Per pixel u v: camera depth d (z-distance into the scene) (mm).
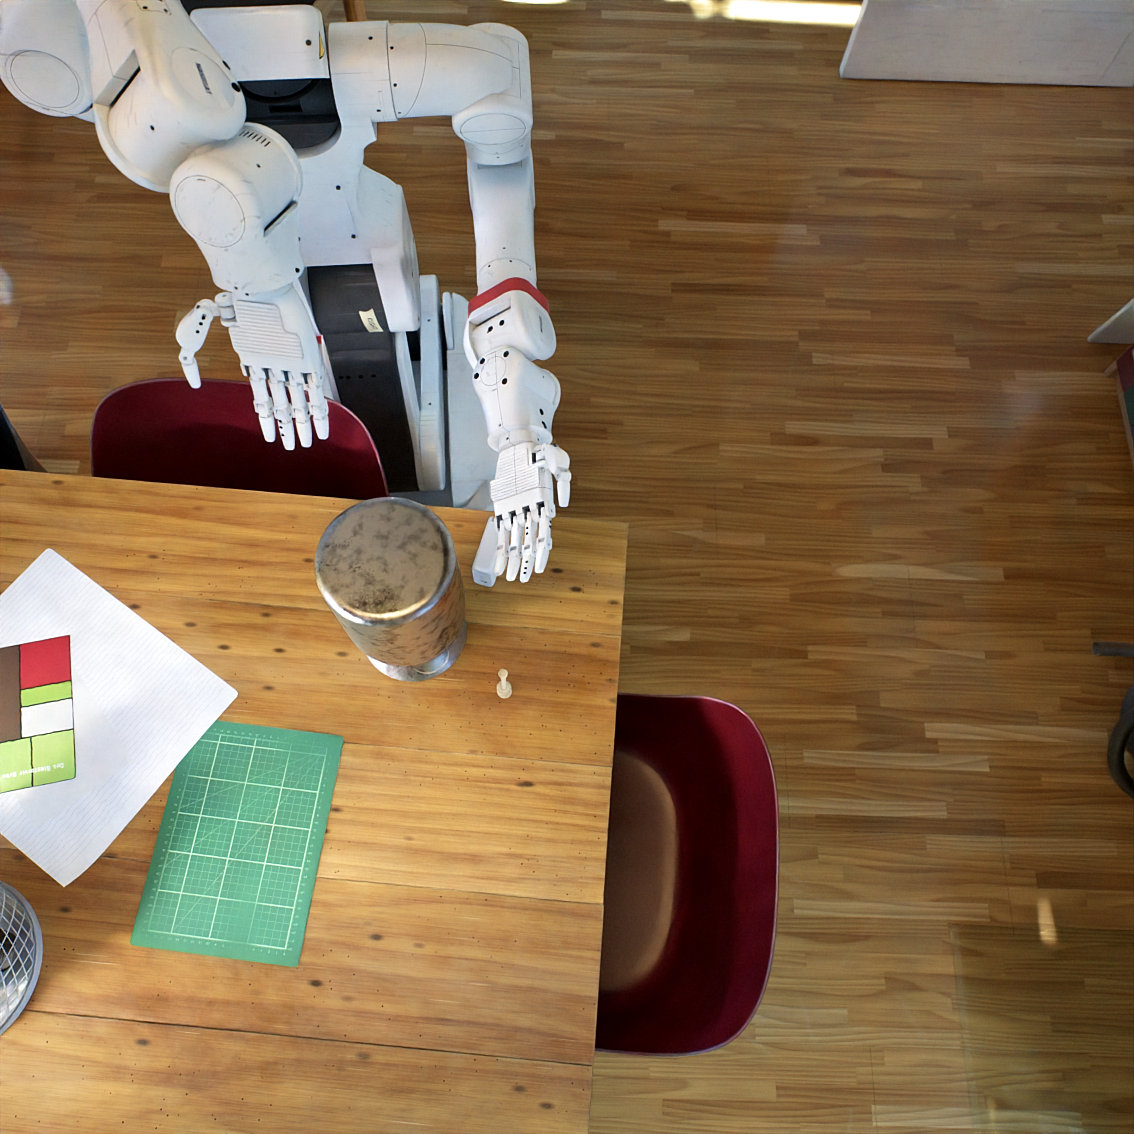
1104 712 2147
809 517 2313
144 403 1552
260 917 1263
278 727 1357
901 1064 1888
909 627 2215
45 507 1477
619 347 2482
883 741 2118
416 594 1115
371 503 1158
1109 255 2604
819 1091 1869
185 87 731
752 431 2396
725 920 1390
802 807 2065
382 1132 1178
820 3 2937
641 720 1580
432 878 1286
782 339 2496
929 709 2146
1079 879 2017
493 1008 1230
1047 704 2152
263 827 1305
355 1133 1178
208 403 1563
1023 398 2439
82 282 2538
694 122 2760
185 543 1457
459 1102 1191
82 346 2466
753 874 1323
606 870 1588
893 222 2637
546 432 1181
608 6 2924
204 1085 1195
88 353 2459
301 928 1259
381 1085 1197
